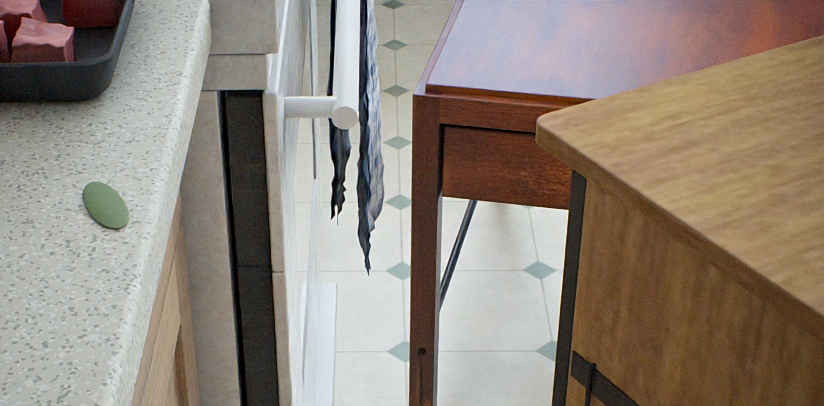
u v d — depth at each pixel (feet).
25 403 2.106
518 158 5.595
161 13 3.304
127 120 2.858
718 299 2.605
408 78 9.810
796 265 2.400
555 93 5.436
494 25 5.975
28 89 2.887
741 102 2.903
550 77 5.553
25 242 2.480
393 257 7.925
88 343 2.229
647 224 2.729
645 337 2.847
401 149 8.965
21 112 2.895
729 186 2.622
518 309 7.485
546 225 8.178
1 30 2.981
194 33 3.210
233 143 3.685
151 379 3.209
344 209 8.366
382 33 10.443
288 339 4.012
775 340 2.499
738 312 2.566
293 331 4.217
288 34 4.043
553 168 5.583
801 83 2.970
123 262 2.421
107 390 2.133
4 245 2.473
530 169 5.610
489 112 5.484
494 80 5.539
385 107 9.451
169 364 3.491
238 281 3.938
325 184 8.615
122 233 2.499
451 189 5.750
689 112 2.870
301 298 5.226
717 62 5.638
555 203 5.670
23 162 2.720
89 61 2.846
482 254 7.934
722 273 2.573
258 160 3.713
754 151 2.731
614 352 2.962
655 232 2.714
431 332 6.154
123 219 2.529
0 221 2.540
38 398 2.116
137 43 3.167
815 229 2.493
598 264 2.918
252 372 4.119
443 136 5.624
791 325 2.450
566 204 5.660
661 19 5.995
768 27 5.908
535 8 6.115
